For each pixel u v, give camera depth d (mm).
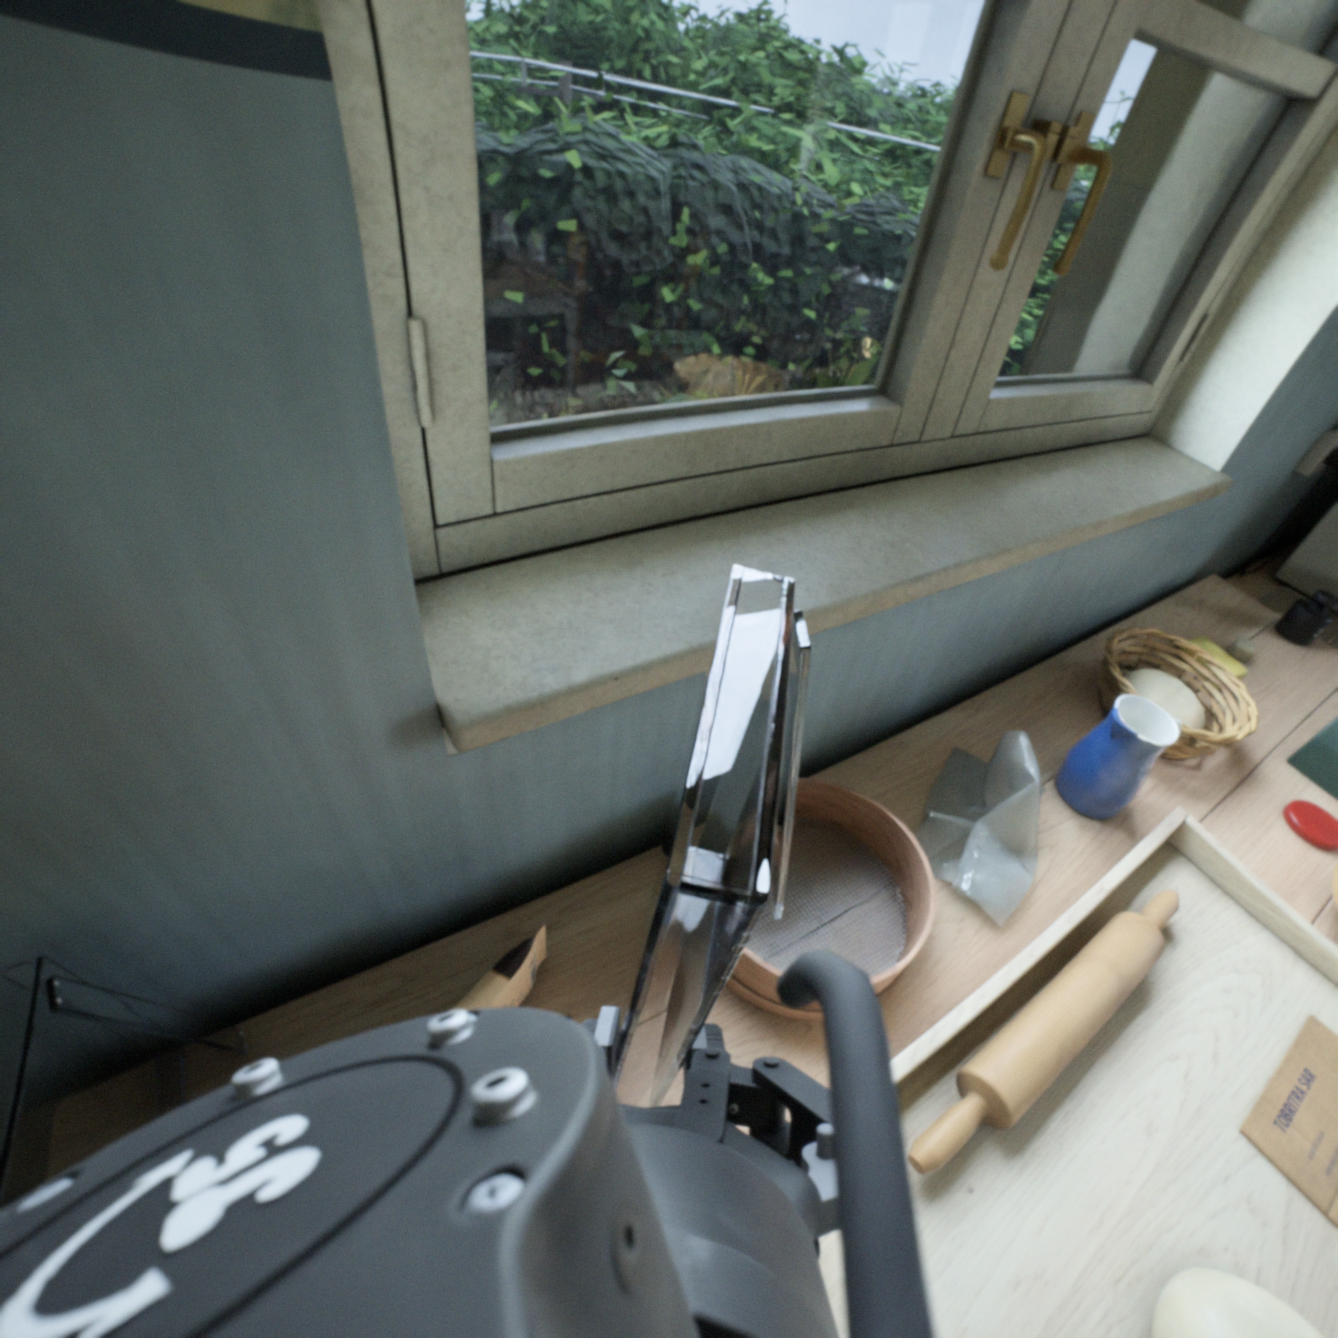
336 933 529
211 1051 485
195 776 360
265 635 332
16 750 295
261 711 359
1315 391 999
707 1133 146
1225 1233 467
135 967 429
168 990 462
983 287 628
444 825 515
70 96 186
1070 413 872
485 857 574
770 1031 565
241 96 202
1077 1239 452
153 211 208
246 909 453
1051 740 880
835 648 663
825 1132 159
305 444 284
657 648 492
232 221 220
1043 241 629
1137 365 958
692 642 502
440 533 498
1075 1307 424
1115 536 899
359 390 283
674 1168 107
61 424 230
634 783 625
